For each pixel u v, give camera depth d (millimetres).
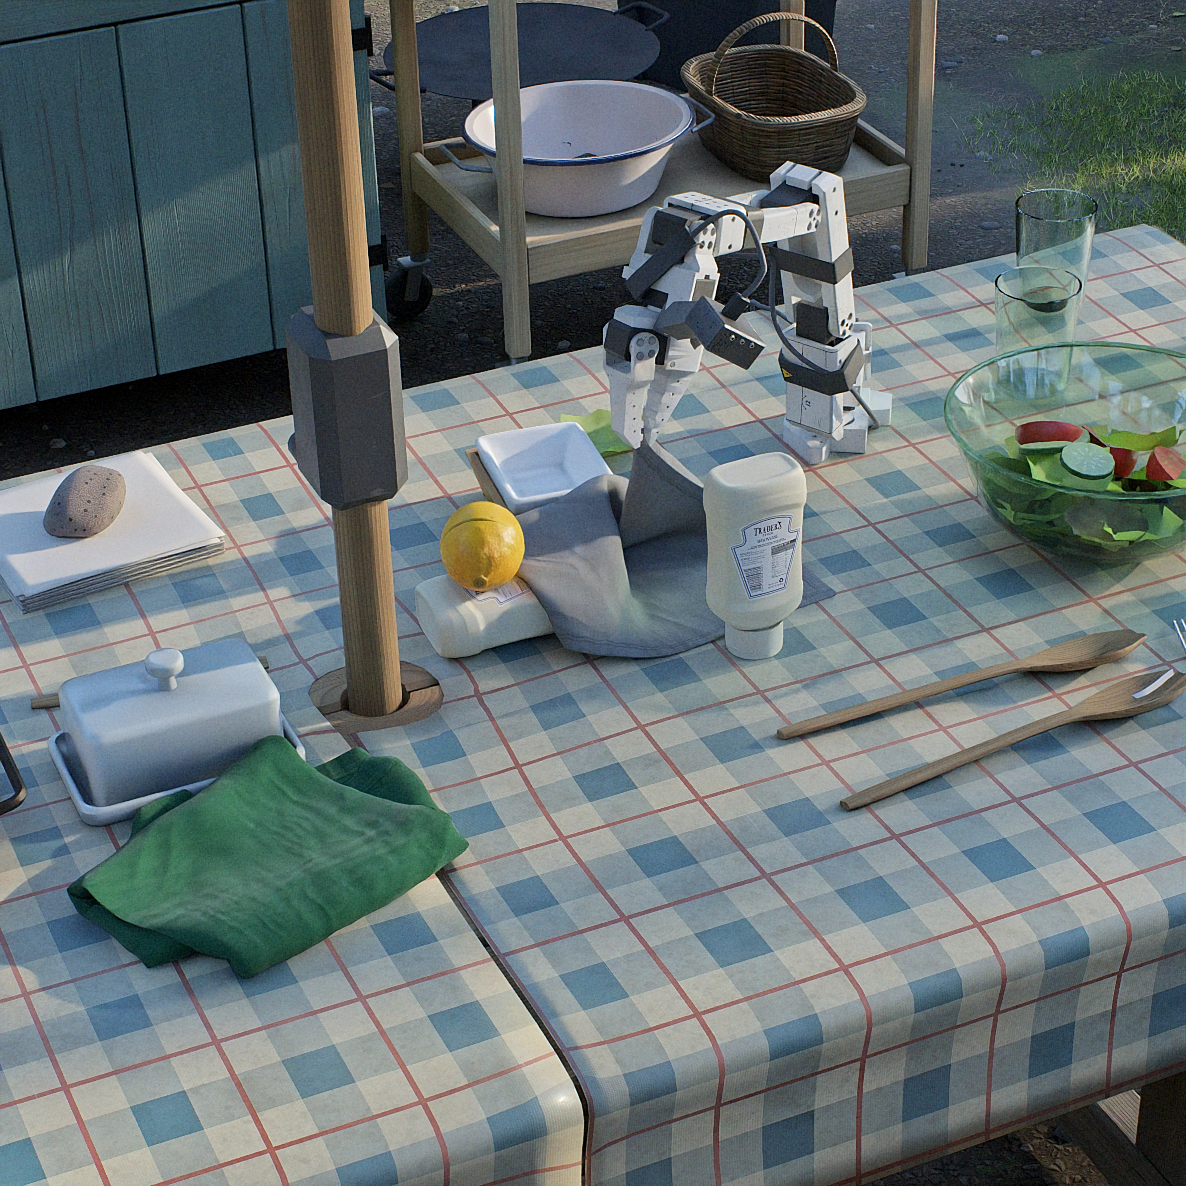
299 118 1699
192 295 3719
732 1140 1661
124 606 2049
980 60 5015
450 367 4012
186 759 1825
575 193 3821
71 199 3579
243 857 1753
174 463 2229
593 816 1808
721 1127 1651
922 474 2188
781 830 1789
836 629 1996
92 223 3608
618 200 3852
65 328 3664
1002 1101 1748
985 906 1711
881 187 3912
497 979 1665
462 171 4017
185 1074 1598
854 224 4406
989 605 2018
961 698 1915
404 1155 1546
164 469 2221
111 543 2096
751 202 2055
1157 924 1717
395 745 1885
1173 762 1839
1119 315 2422
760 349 1907
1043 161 4602
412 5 3896
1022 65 4989
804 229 2043
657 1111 1613
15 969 1688
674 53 4890
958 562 2072
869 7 5273
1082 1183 2548
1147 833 1770
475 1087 1582
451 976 1669
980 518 2127
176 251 3678
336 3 1655
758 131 3887
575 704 1922
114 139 3564
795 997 1645
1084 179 4536
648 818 1805
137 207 3628
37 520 2128
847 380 2146
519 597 1970
